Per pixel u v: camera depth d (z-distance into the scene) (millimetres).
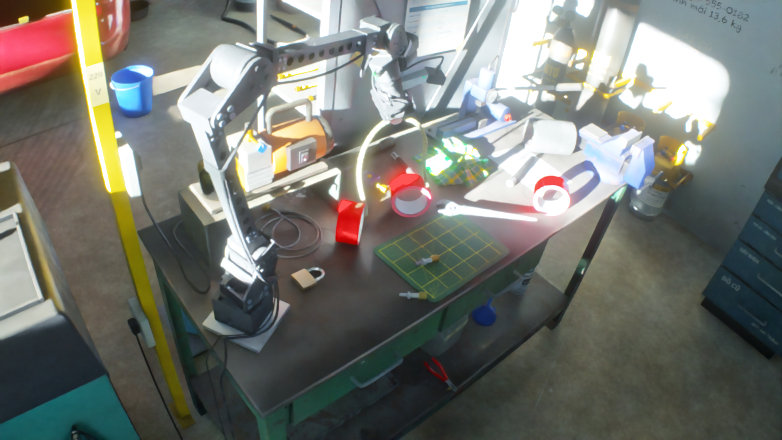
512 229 1436
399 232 1379
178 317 1523
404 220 1418
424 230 1391
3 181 1034
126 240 1213
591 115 3037
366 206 1335
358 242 1314
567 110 3283
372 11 1474
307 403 1059
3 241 898
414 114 1877
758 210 2004
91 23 871
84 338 885
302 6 1471
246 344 1047
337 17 1406
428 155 1669
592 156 1714
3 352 753
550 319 2149
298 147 1195
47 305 804
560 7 2893
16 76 2840
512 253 1362
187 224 1246
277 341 1080
